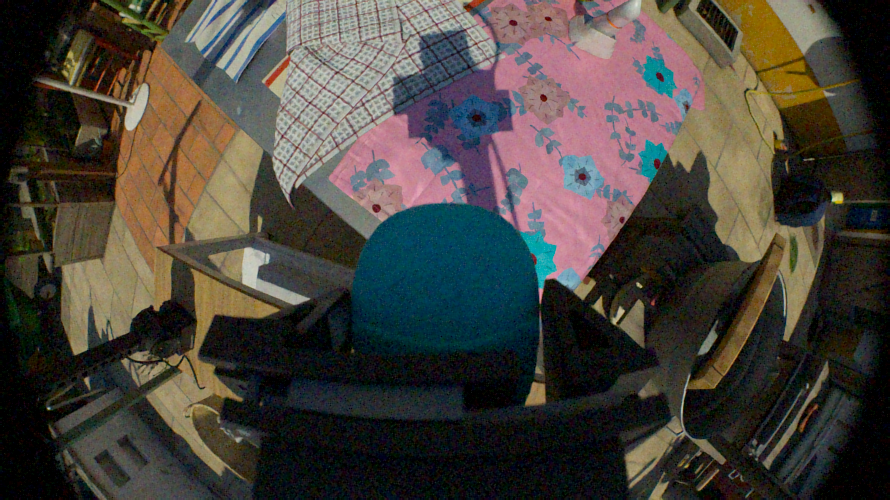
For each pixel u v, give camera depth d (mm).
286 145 367
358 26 341
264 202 1200
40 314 1226
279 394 77
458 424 62
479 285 116
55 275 1279
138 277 1248
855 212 1040
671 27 1090
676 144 1158
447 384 66
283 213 1204
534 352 120
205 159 1183
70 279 1273
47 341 1343
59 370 163
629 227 1118
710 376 351
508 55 361
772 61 874
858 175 579
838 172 738
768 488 306
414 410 62
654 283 751
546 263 385
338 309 112
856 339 832
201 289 582
